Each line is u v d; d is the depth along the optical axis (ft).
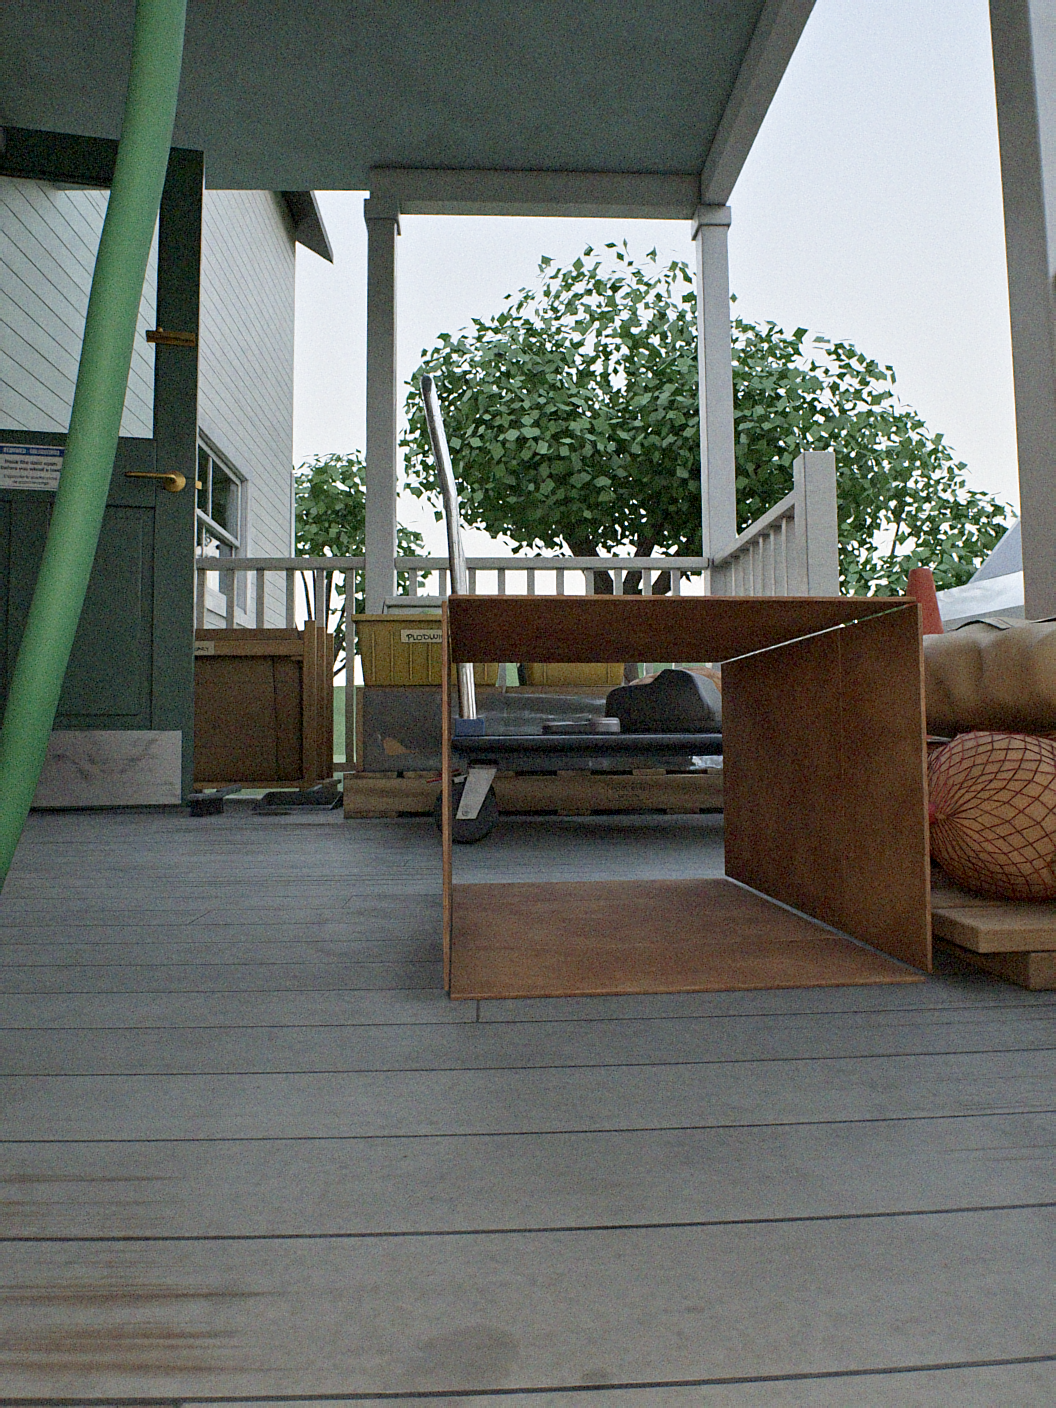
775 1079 1.641
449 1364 0.881
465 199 11.567
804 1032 1.907
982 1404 0.808
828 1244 1.089
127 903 3.554
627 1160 1.326
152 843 5.782
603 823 7.019
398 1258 1.071
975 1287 0.991
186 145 11.014
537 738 5.388
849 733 2.748
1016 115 4.660
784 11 8.461
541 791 7.777
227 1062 1.753
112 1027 1.971
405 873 4.367
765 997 2.177
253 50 9.480
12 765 1.015
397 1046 1.847
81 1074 1.682
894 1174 1.265
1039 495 4.555
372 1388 0.846
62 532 0.978
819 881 2.979
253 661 9.966
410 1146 1.380
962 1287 0.992
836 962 2.459
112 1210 1.180
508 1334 0.927
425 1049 1.828
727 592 11.146
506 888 3.806
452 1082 1.646
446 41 9.412
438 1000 2.183
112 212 0.944
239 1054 1.799
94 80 9.845
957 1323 0.928
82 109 10.305
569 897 3.568
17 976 2.409
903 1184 1.235
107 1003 2.158
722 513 11.486
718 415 11.552
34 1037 1.898
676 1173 1.283
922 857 2.311
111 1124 1.457
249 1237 1.117
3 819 1.027
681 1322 0.944
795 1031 1.915
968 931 2.222
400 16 9.062
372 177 11.525
